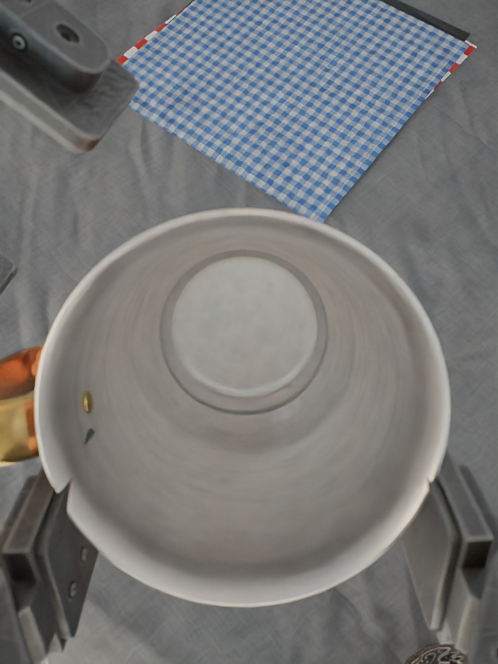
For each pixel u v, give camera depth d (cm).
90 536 11.4
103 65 12.0
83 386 12.9
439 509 10.5
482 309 43.9
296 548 12.8
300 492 15.3
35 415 10.9
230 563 12.6
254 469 17.6
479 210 47.4
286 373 23.0
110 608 36.5
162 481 15.1
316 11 56.2
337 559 11.9
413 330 11.1
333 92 52.2
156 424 17.9
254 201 48.1
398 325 11.8
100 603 36.6
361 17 55.8
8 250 46.8
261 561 12.6
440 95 52.2
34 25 11.1
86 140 11.7
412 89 52.1
